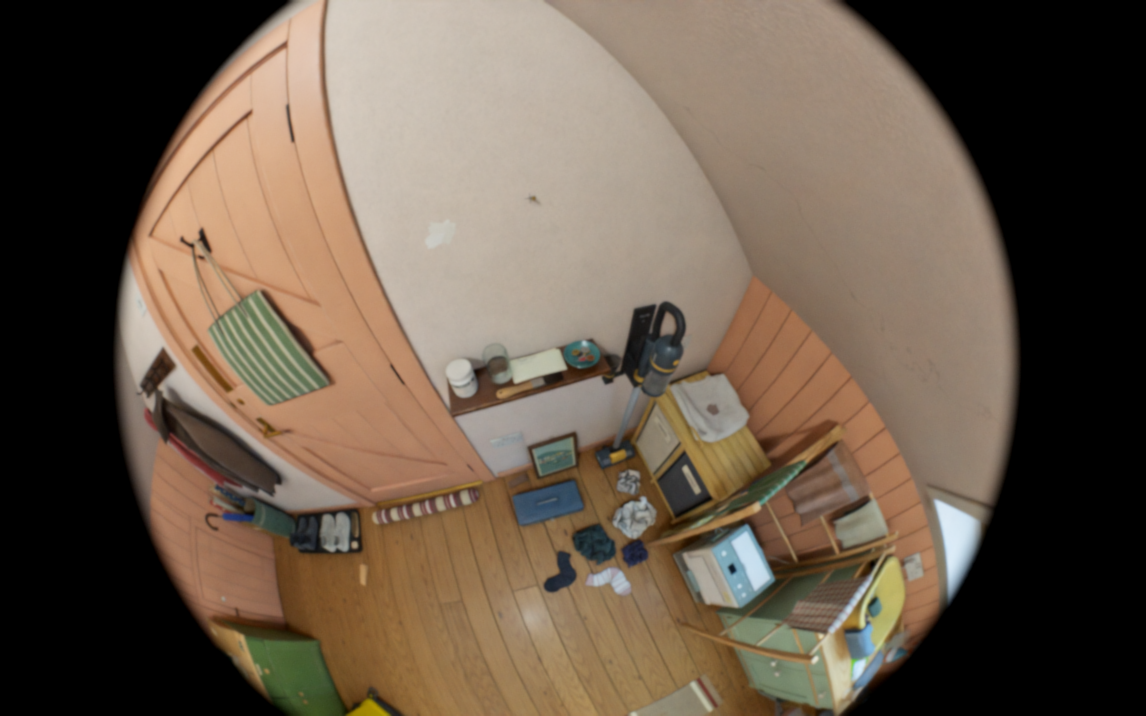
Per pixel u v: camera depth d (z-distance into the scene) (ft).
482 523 4.645
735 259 3.010
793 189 1.102
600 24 0.766
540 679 2.588
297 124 0.654
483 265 2.071
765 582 2.392
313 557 3.422
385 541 4.134
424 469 4.164
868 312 1.166
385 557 3.906
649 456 5.026
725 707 1.543
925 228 0.307
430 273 1.938
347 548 3.783
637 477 5.184
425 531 4.416
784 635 1.586
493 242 1.959
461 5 0.549
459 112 1.170
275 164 0.763
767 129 0.843
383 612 3.084
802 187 1.005
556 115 1.378
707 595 2.986
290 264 1.354
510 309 2.488
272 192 0.881
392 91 0.879
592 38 0.954
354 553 3.797
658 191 2.051
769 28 0.238
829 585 1.497
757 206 1.705
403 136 1.142
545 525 4.682
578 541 4.289
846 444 2.243
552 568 4.128
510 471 5.205
